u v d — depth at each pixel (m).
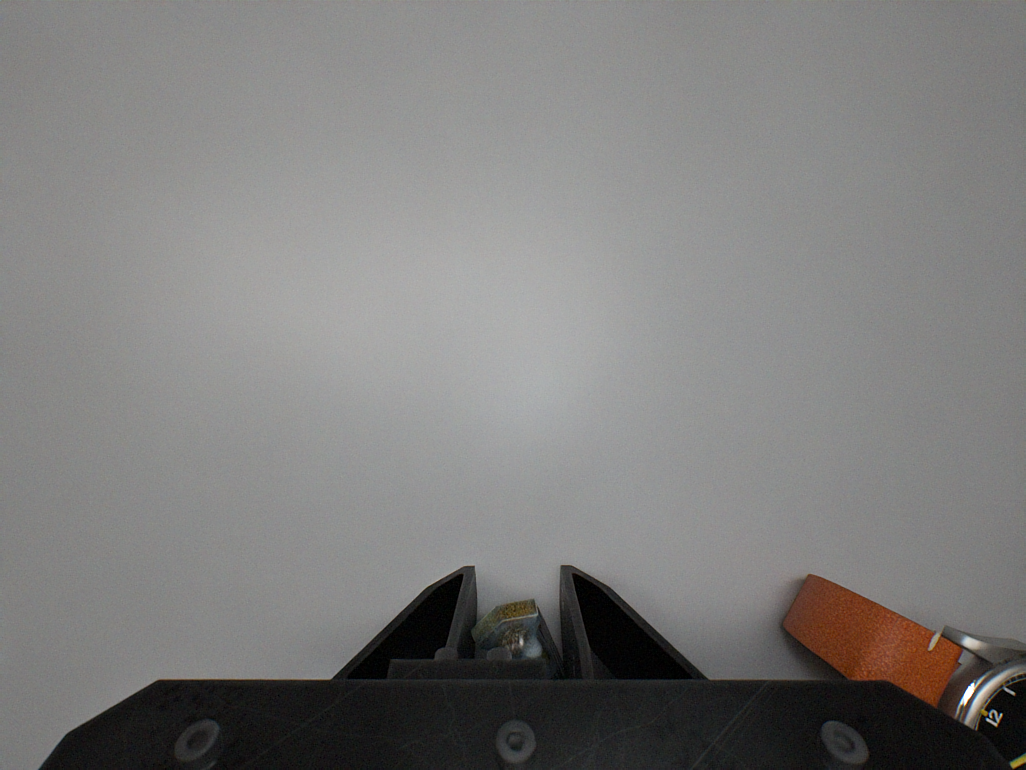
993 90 0.155
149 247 0.148
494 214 0.150
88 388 0.145
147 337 0.146
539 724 0.061
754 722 0.060
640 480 0.146
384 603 0.143
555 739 0.059
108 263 0.148
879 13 0.156
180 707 0.064
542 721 0.061
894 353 0.149
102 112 0.150
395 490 0.145
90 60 0.151
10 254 0.147
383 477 0.145
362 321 0.148
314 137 0.151
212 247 0.148
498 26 0.154
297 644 0.142
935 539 0.146
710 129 0.153
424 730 0.060
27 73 0.151
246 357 0.146
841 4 0.156
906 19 0.156
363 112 0.152
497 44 0.153
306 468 0.145
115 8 0.152
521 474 0.146
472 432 0.146
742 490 0.146
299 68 0.152
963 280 0.151
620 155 0.152
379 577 0.143
